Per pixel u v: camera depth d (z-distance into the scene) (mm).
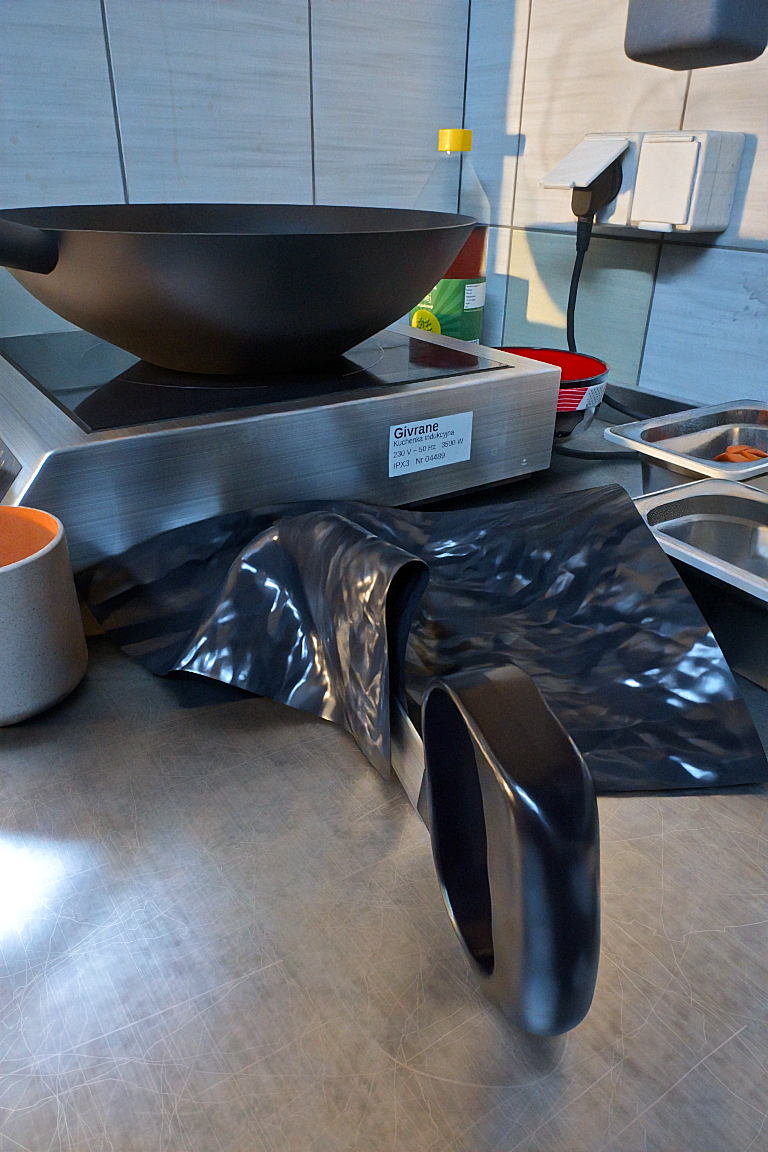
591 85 743
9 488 405
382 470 517
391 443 512
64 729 355
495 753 208
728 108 646
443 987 246
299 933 263
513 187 852
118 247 405
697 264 703
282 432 463
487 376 543
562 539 437
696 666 362
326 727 359
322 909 271
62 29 636
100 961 252
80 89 659
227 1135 208
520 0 782
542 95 790
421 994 244
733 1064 226
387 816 311
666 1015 239
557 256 828
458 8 828
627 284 768
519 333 901
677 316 733
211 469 447
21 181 661
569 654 395
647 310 758
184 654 366
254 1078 221
